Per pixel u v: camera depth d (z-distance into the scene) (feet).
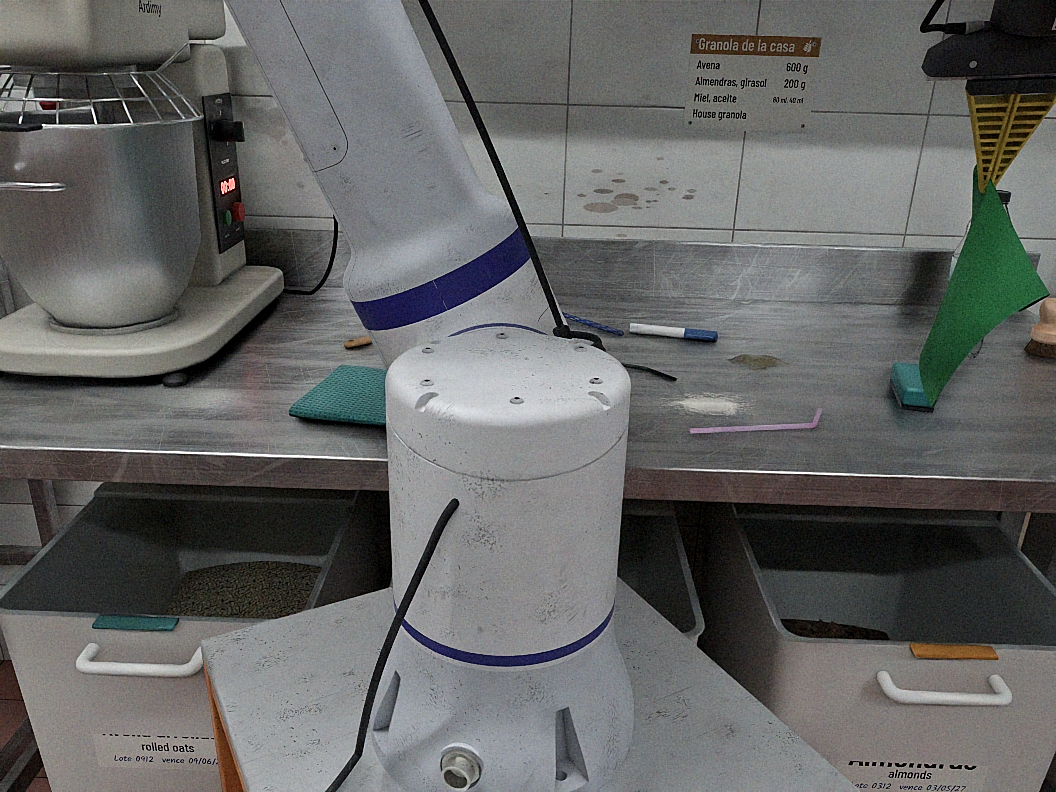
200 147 4.202
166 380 3.595
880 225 4.959
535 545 1.700
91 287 3.506
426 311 2.148
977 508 3.049
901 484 3.020
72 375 3.540
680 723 2.165
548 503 1.672
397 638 1.971
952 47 2.376
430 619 1.819
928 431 3.366
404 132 2.056
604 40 4.615
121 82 3.457
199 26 4.022
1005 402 3.669
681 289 5.042
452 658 1.824
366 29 1.972
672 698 2.248
